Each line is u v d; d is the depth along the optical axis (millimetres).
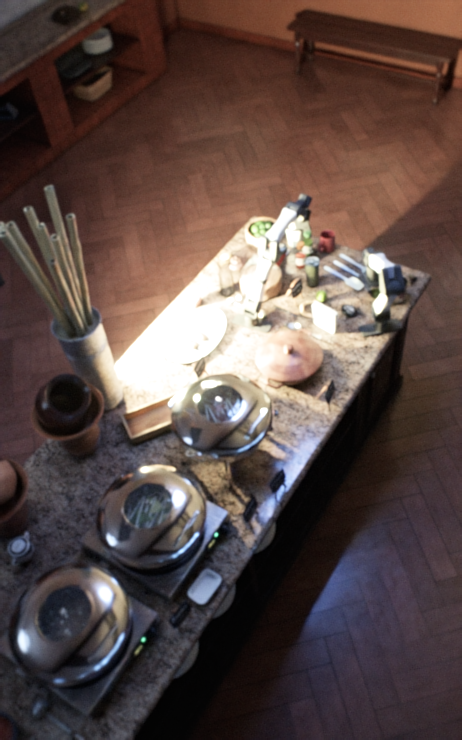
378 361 3239
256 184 5639
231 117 6300
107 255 5228
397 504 3746
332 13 6460
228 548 2678
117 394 3110
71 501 2863
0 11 5693
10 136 6166
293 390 3135
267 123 6192
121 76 6691
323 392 3114
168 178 5785
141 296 4919
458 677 3176
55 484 2920
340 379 3153
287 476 2857
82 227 5464
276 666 3269
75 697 2311
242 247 3776
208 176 5759
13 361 4623
